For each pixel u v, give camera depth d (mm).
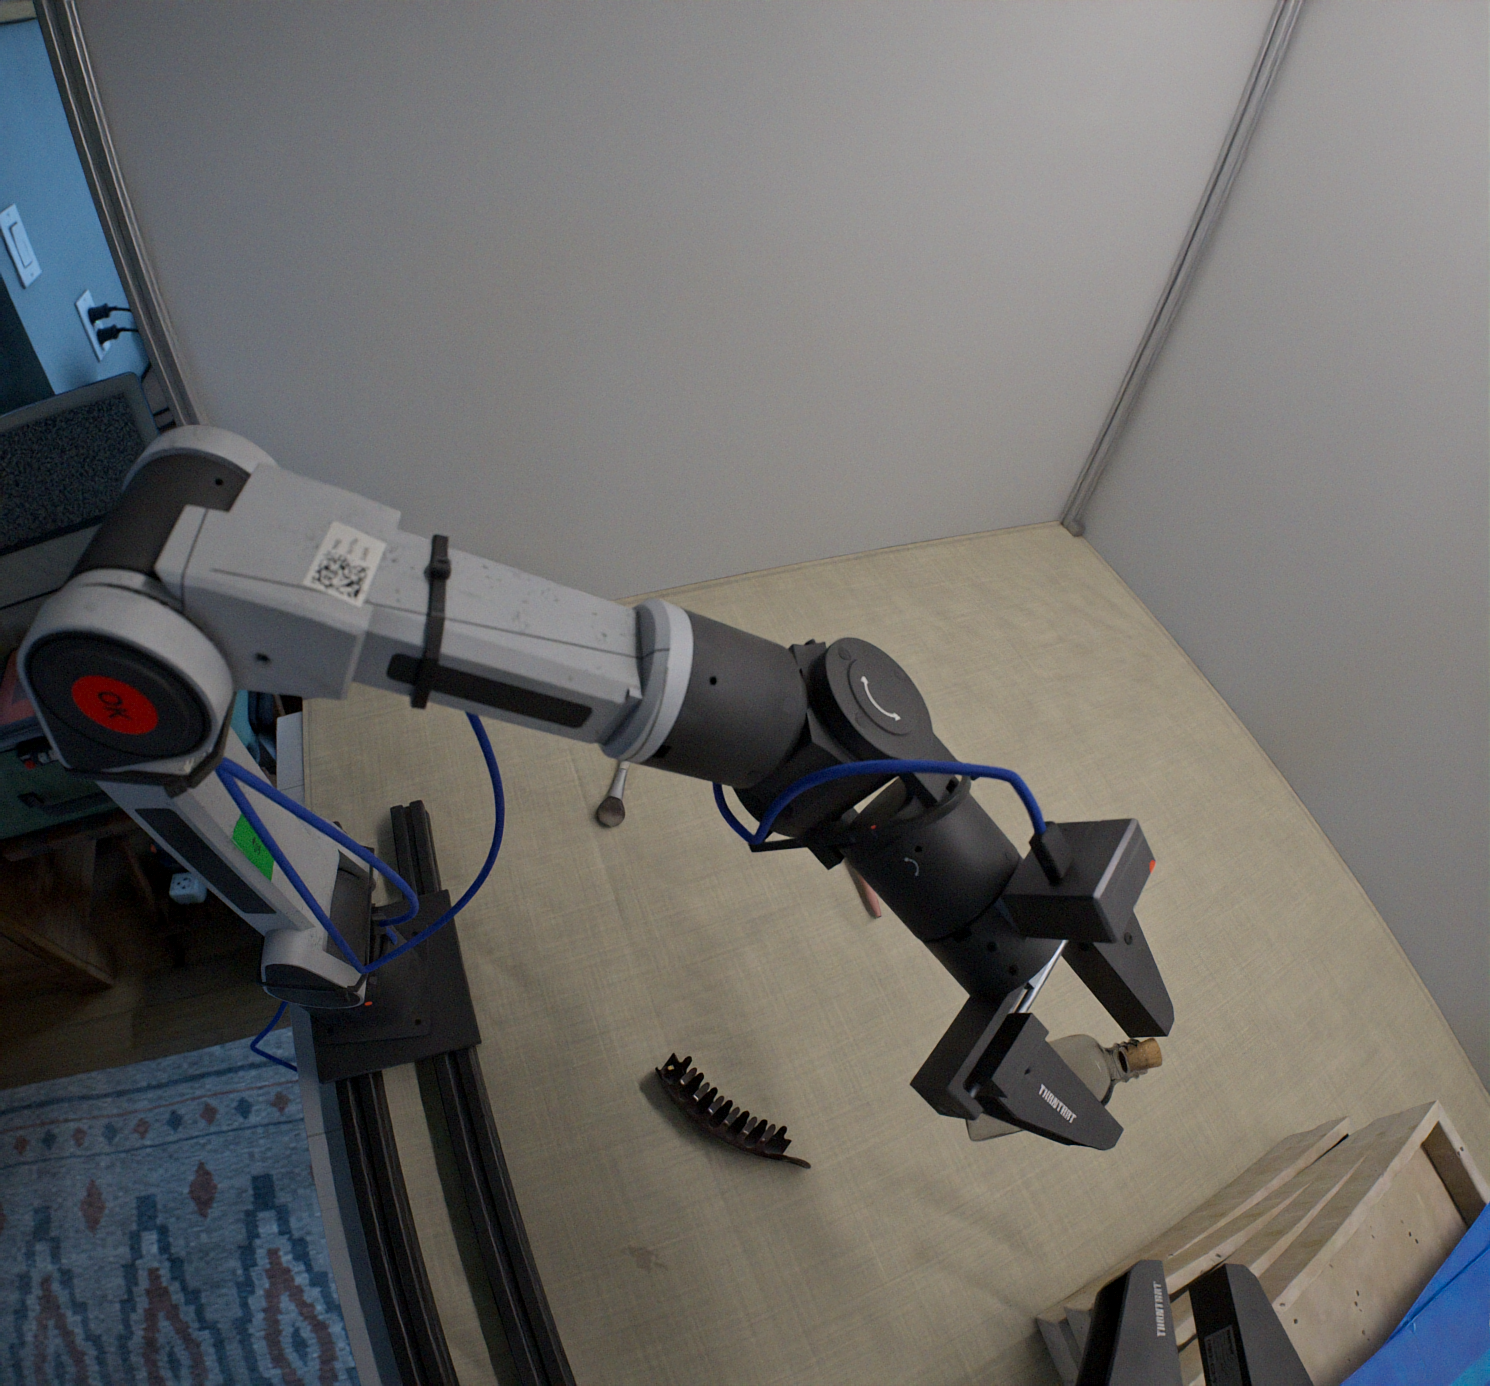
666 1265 430
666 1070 502
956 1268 440
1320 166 500
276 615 171
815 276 586
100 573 152
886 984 577
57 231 765
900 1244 450
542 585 232
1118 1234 454
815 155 495
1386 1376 241
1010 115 506
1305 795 730
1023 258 635
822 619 828
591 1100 498
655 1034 535
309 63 320
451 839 616
